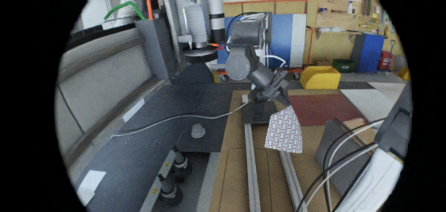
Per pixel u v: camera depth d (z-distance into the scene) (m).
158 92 1.236
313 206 0.450
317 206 0.448
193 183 0.719
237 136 0.738
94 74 0.401
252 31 0.363
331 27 3.023
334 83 1.041
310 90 1.060
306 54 3.582
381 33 3.054
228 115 0.884
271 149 0.659
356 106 0.849
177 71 0.804
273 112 0.812
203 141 0.746
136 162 0.659
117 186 0.558
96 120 0.410
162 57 0.639
